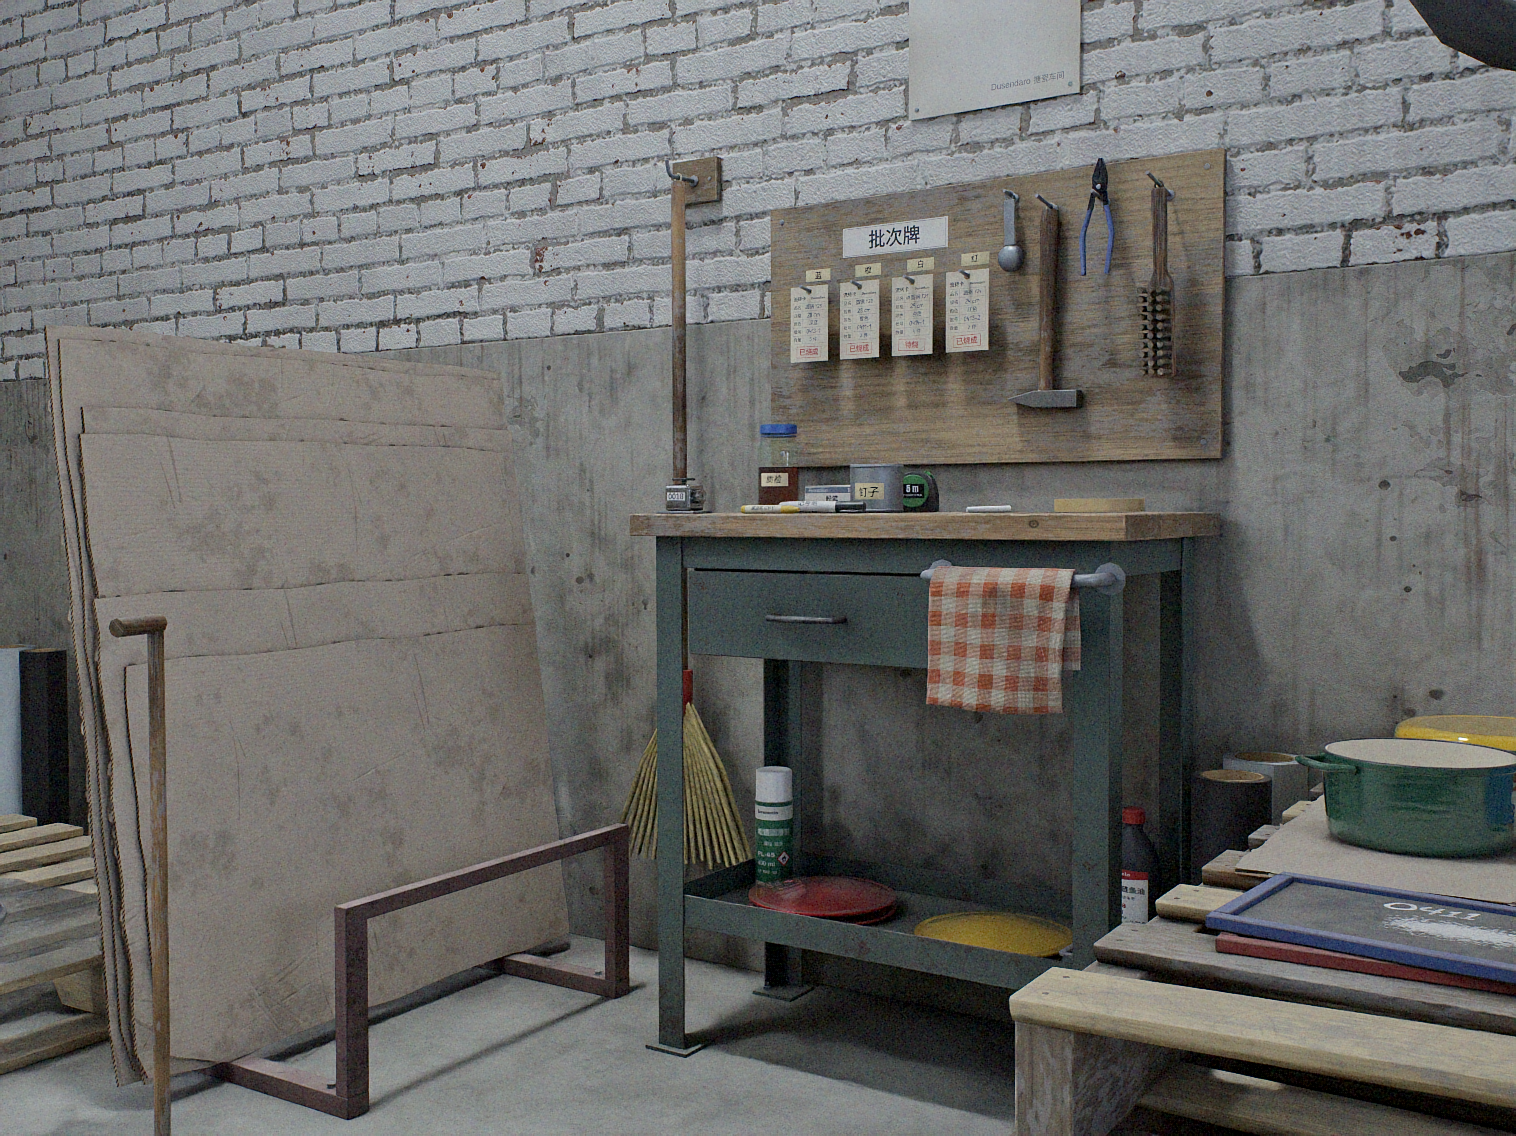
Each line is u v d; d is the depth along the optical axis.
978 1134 2.039
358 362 2.648
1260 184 2.202
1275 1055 1.009
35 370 3.952
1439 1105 1.544
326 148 3.307
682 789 2.324
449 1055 2.339
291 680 2.413
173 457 2.293
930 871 2.483
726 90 2.716
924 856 2.544
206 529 2.327
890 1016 2.505
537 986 2.668
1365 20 2.116
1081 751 1.959
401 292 3.195
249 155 3.450
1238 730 2.244
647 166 2.821
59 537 3.916
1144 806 2.328
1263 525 2.213
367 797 2.514
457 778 2.690
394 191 3.195
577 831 2.972
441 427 2.785
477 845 2.712
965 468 2.476
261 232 3.437
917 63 2.495
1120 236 2.300
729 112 2.714
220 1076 2.249
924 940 2.102
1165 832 2.264
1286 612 2.199
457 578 2.758
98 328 2.232
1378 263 2.117
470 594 2.781
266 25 3.400
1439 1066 0.956
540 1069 2.278
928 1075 2.248
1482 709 2.061
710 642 2.286
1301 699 2.192
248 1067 2.218
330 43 3.287
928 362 2.488
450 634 2.718
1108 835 1.944
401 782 2.580
